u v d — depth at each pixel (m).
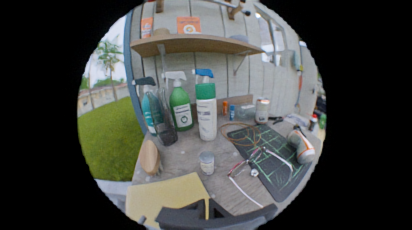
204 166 0.174
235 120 0.436
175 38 0.211
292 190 0.088
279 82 0.720
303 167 0.121
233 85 0.536
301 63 0.851
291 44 0.614
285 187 0.105
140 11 0.190
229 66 0.479
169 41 0.223
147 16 0.224
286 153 0.190
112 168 0.596
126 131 1.388
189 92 0.461
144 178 0.176
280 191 0.104
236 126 0.384
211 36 0.240
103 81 19.861
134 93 0.349
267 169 0.169
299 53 0.765
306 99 1.079
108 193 0.334
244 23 0.384
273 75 0.647
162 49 0.273
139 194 0.119
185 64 0.399
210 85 0.239
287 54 0.649
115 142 1.035
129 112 2.537
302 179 0.095
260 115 0.350
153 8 0.214
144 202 0.105
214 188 0.158
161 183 0.158
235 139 0.302
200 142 0.312
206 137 0.308
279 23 0.440
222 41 0.263
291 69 0.759
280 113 0.958
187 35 0.217
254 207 0.098
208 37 0.239
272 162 0.182
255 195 0.122
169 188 0.148
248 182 0.155
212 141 0.311
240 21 0.372
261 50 0.322
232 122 0.421
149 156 0.200
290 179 0.116
